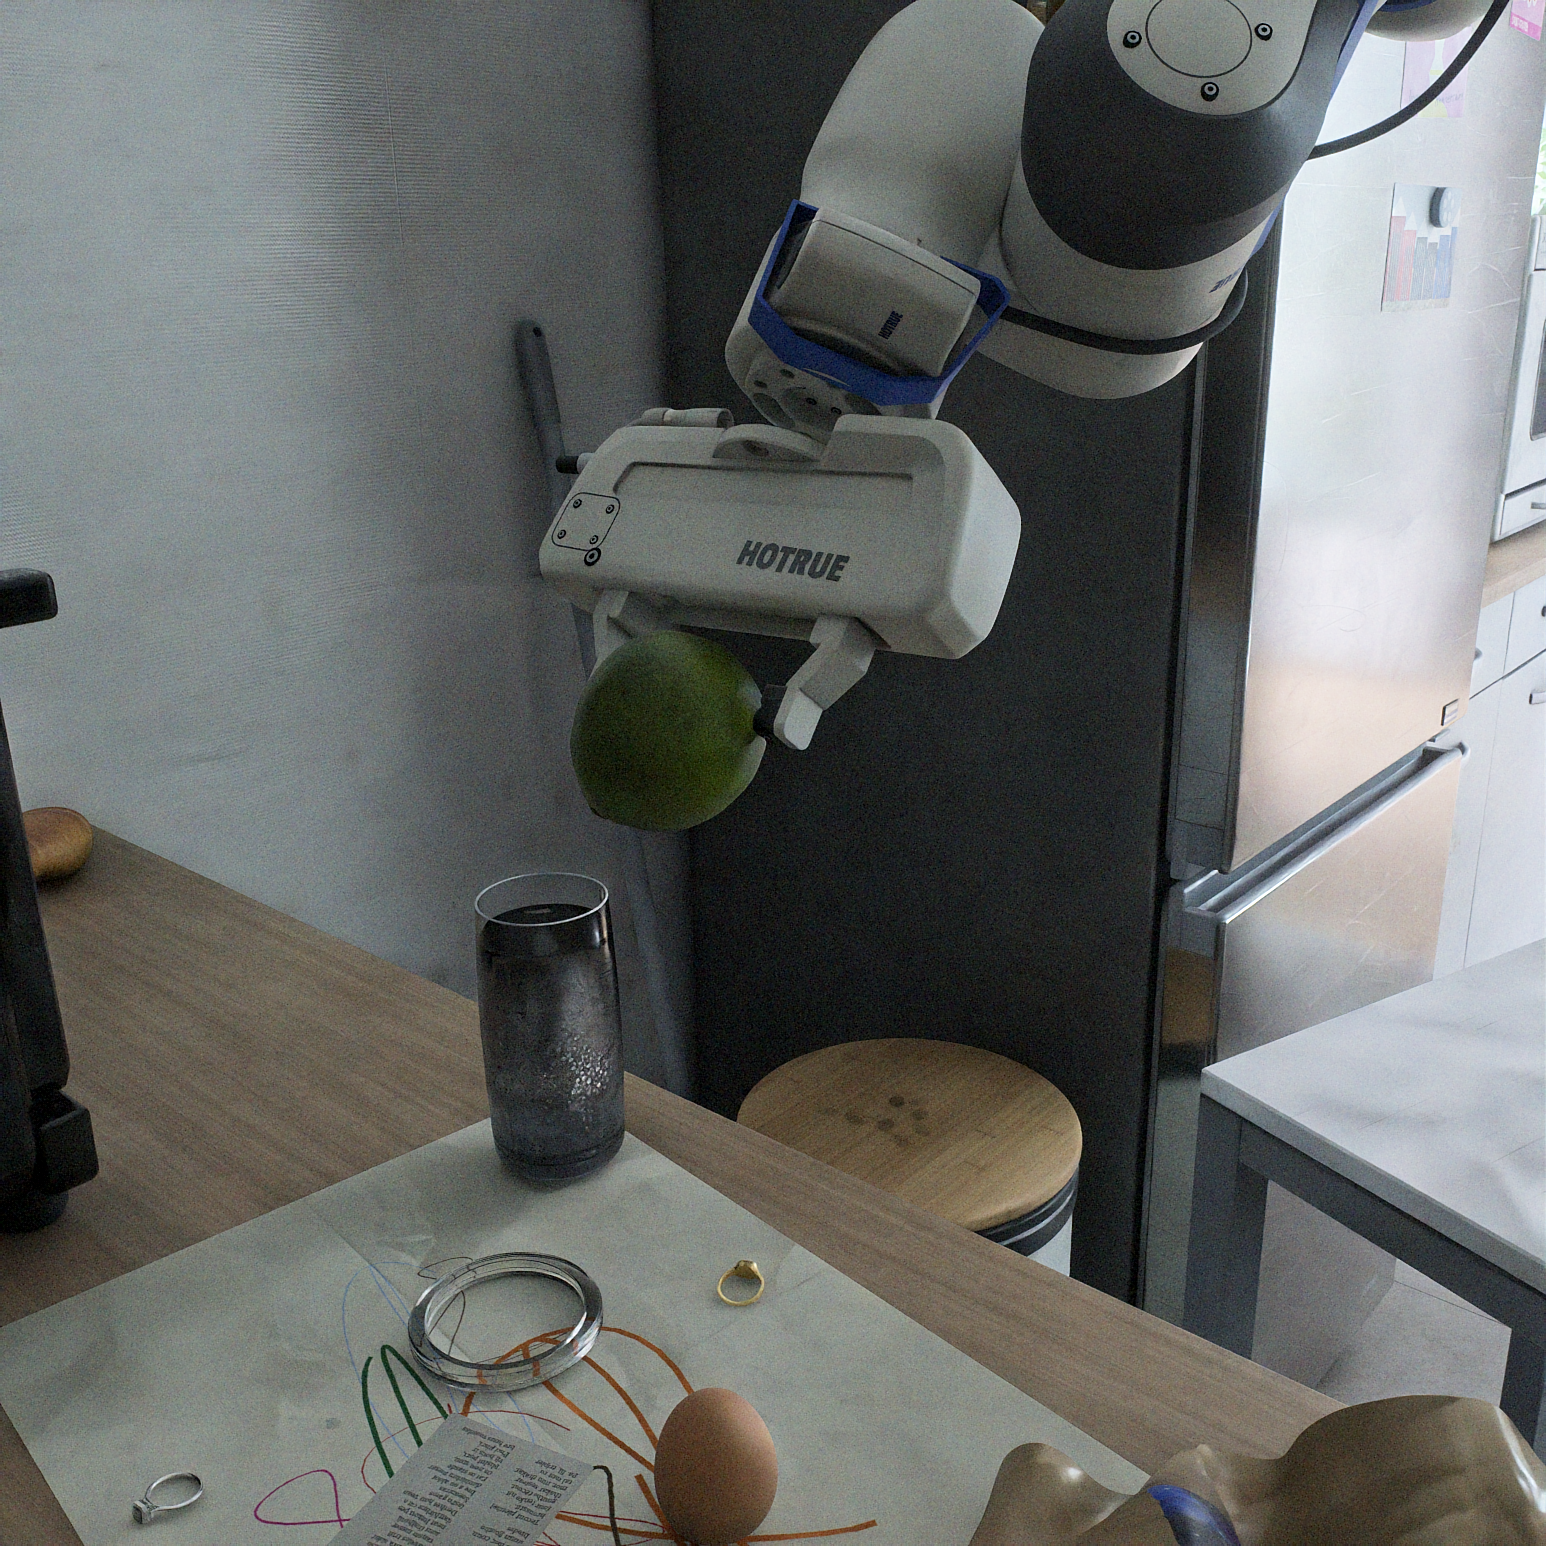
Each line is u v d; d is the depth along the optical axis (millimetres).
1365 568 1397
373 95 1296
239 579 1291
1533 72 1471
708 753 537
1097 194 516
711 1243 690
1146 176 507
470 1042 873
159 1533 539
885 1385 601
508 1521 540
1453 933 2270
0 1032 654
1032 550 1349
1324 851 1465
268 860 1366
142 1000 932
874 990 1617
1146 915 1368
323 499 1336
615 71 1483
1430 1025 904
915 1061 1445
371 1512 545
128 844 1184
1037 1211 1251
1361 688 1451
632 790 540
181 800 1291
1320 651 1355
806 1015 1697
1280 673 1298
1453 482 1531
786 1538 531
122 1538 538
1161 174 505
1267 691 1285
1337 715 1417
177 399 1220
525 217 1437
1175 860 1334
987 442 1351
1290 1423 577
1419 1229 753
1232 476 1210
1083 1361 612
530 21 1399
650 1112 797
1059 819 1404
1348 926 1558
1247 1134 843
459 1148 768
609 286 1530
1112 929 1396
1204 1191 880
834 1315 641
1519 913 2543
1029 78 527
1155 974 1394
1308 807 1408
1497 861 2376
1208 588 1248
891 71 601
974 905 1497
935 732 1473
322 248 1288
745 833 1686
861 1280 663
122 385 1185
